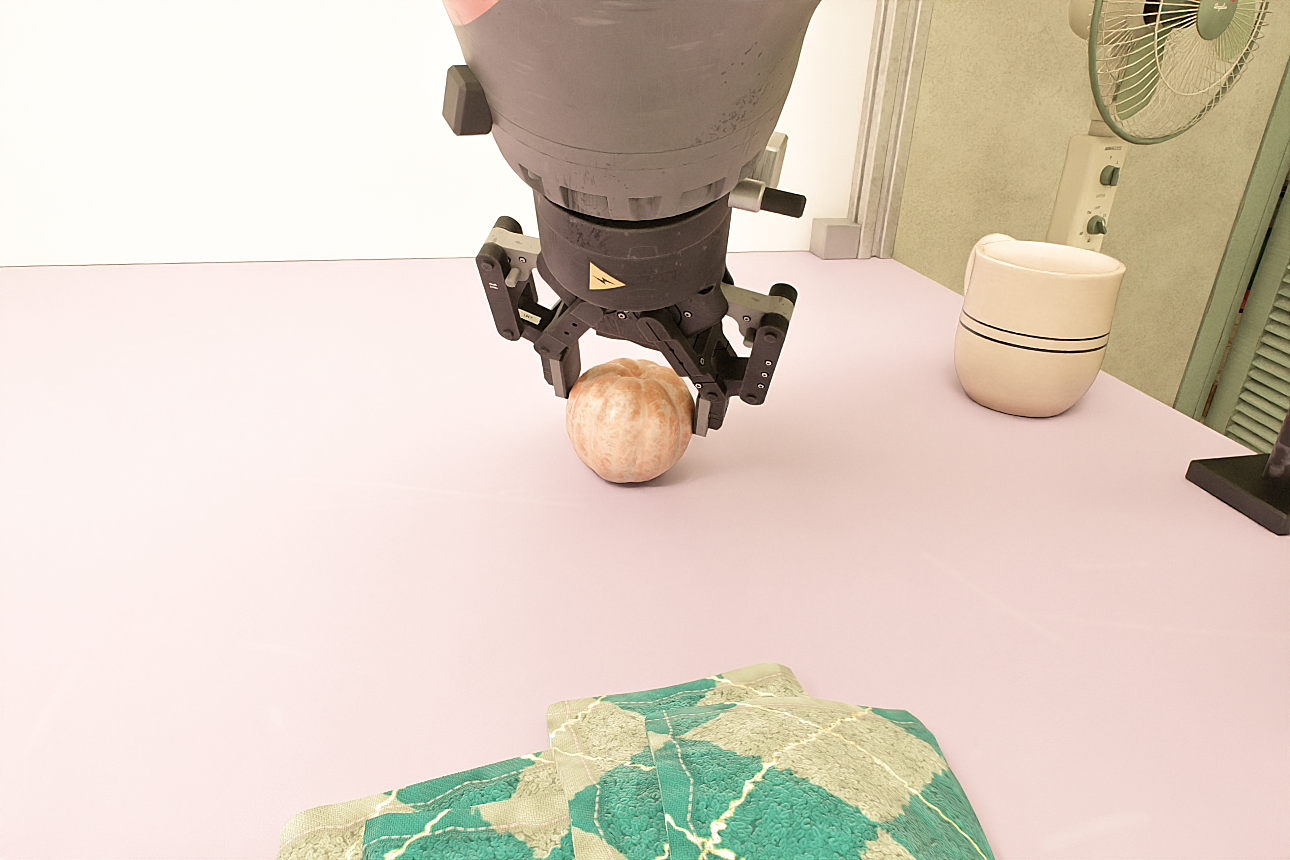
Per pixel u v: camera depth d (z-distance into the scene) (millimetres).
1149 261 1967
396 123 764
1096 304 487
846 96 844
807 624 336
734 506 417
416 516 398
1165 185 1889
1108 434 510
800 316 698
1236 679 316
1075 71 1731
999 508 425
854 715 269
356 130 759
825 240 865
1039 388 507
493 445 467
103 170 728
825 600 351
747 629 332
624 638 325
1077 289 481
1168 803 263
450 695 294
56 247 746
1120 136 1341
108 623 321
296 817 233
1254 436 2053
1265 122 1873
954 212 1810
